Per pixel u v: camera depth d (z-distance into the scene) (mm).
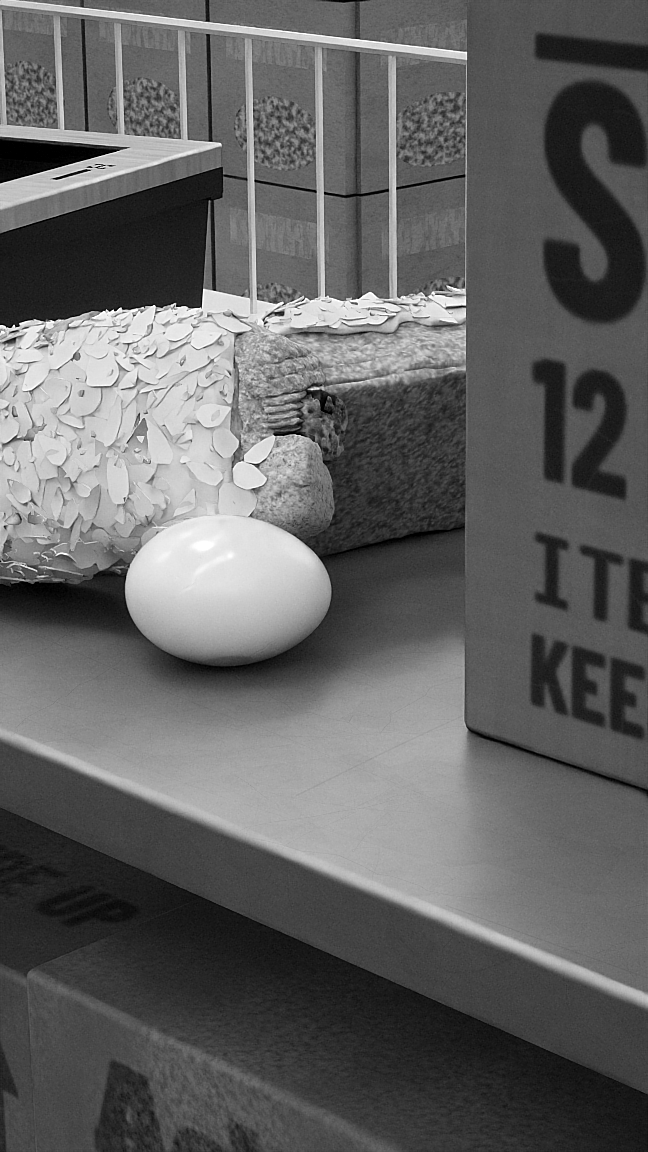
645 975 578
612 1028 577
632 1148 700
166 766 691
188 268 1041
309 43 1088
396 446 834
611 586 661
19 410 786
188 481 763
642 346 637
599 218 637
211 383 765
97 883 925
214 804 667
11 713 727
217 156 1032
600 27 624
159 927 825
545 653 682
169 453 765
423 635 781
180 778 683
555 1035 590
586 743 680
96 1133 793
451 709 726
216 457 762
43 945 880
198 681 748
